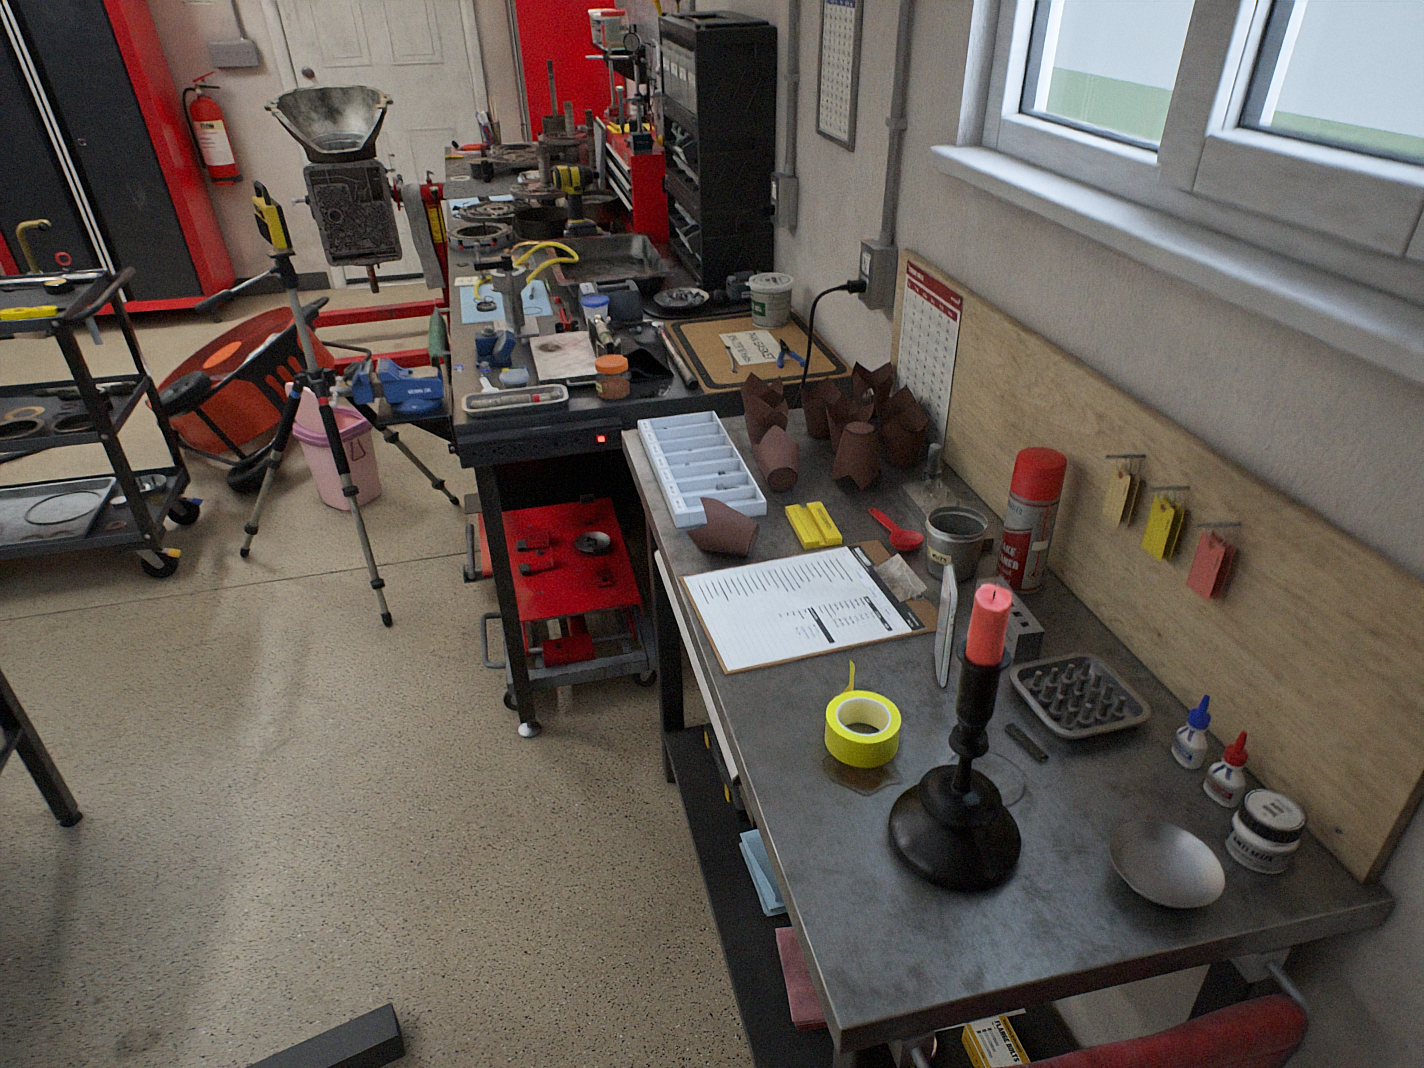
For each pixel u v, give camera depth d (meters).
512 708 2.450
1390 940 0.929
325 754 2.345
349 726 2.425
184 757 2.353
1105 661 1.165
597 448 1.949
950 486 1.581
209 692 2.552
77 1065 1.728
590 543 2.582
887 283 1.797
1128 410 1.146
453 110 5.148
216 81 4.845
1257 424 0.985
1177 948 0.868
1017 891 0.919
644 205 2.883
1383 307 0.845
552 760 2.303
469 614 2.811
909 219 1.704
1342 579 0.886
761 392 1.790
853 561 1.395
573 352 2.129
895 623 1.268
